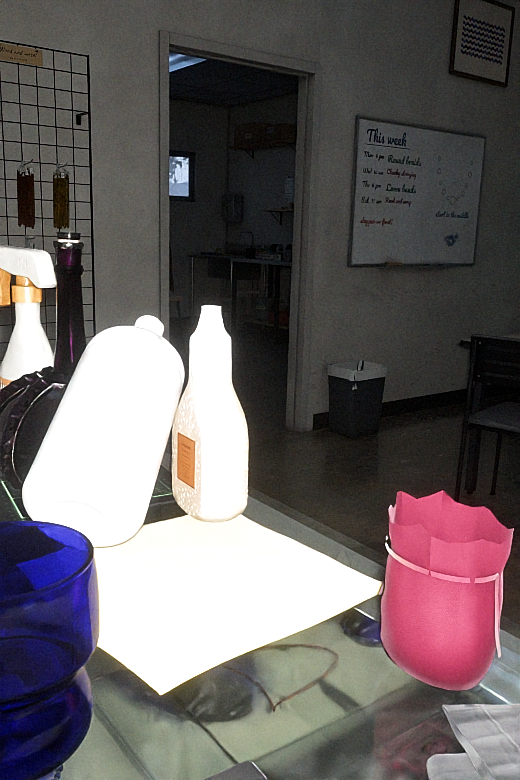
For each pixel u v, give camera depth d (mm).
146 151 3416
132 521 523
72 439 520
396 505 430
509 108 4954
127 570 523
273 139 7940
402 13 4205
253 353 7165
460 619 378
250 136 8263
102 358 582
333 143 4087
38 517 530
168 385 595
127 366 576
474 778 327
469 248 4972
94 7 3139
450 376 5144
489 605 382
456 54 4518
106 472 506
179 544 571
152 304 3595
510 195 5150
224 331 603
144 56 3319
